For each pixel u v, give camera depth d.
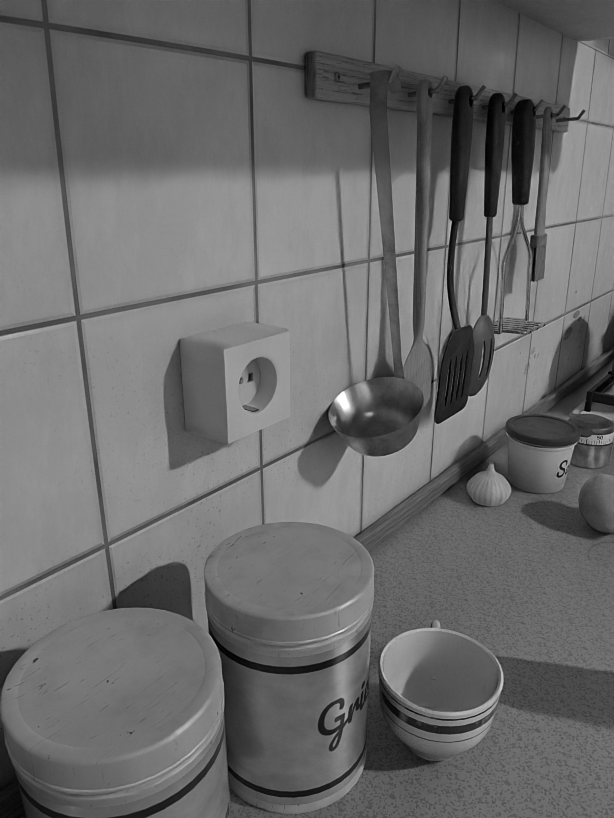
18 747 0.274
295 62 0.464
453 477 0.820
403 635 0.471
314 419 0.578
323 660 0.367
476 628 0.571
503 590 0.622
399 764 0.438
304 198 0.504
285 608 0.360
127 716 0.287
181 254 0.421
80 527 0.404
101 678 0.309
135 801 0.277
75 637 0.337
